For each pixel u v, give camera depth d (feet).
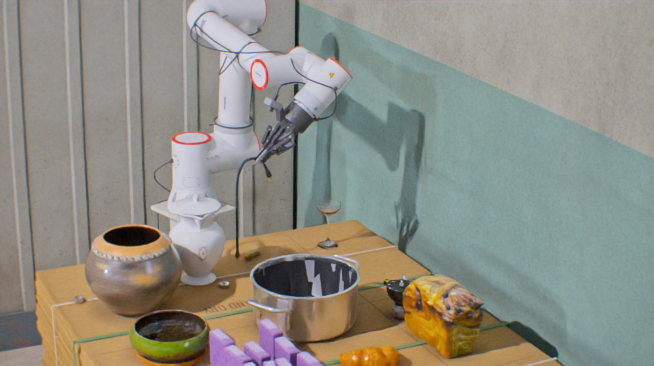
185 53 12.133
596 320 8.569
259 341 8.591
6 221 11.831
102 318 9.078
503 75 9.273
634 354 8.198
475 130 9.760
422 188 10.701
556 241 8.914
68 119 11.802
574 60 8.410
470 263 10.109
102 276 8.866
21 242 11.950
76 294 9.475
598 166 8.323
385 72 11.047
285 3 12.478
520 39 8.991
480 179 9.790
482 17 9.429
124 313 9.053
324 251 10.459
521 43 8.986
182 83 12.242
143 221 12.505
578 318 8.773
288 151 13.053
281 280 9.379
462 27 9.723
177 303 9.378
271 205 13.169
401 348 8.722
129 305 8.932
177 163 11.139
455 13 9.791
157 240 9.019
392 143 11.108
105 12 11.625
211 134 11.338
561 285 8.925
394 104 10.971
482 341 8.864
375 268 10.129
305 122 9.709
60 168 11.925
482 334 8.975
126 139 12.155
